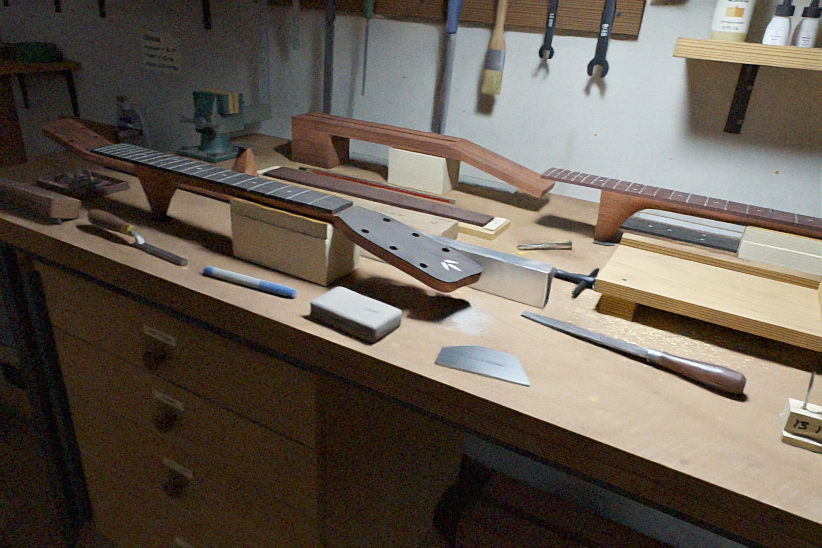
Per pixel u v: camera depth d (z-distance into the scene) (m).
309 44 1.371
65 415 1.344
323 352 0.662
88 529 1.320
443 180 1.134
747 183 1.031
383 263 0.842
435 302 0.744
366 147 1.391
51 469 1.209
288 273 0.791
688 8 0.986
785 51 0.814
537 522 1.302
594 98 1.106
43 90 1.926
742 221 0.829
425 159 1.133
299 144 1.270
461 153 1.092
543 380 0.605
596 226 0.946
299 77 1.416
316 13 1.334
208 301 0.732
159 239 0.872
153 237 0.878
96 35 1.714
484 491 1.354
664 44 1.021
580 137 1.143
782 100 0.966
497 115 1.209
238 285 0.755
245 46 1.464
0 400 1.482
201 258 0.822
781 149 0.989
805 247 0.791
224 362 0.856
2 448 1.720
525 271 0.739
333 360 0.657
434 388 0.600
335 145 1.256
